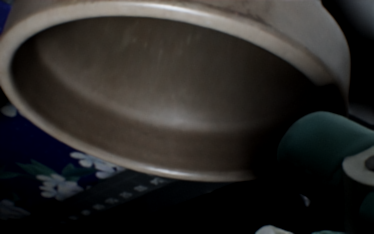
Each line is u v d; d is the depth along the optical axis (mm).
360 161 180
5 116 614
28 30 241
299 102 294
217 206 3324
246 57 320
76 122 308
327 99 247
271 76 309
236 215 3379
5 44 251
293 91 297
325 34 242
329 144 186
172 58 326
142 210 750
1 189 759
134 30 323
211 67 325
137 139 320
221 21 222
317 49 236
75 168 683
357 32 390
